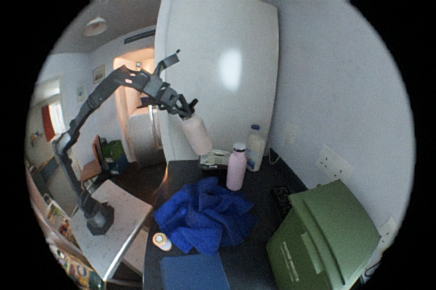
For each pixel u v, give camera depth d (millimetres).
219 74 468
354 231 72
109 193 465
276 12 285
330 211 125
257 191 463
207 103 531
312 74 303
